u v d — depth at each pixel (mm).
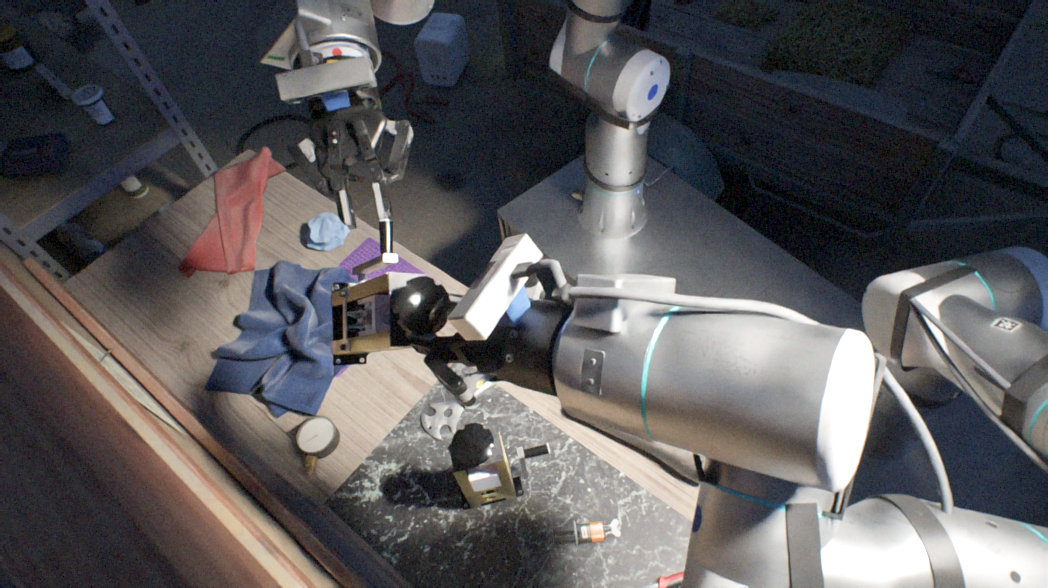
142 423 669
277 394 1054
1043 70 2721
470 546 912
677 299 406
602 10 1026
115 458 280
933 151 1581
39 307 775
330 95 614
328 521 951
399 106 2924
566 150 2668
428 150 2736
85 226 1889
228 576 259
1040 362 629
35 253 1341
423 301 558
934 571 422
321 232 1230
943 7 2187
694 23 2448
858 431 364
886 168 1748
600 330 433
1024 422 631
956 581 420
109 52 3380
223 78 3161
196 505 337
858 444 371
